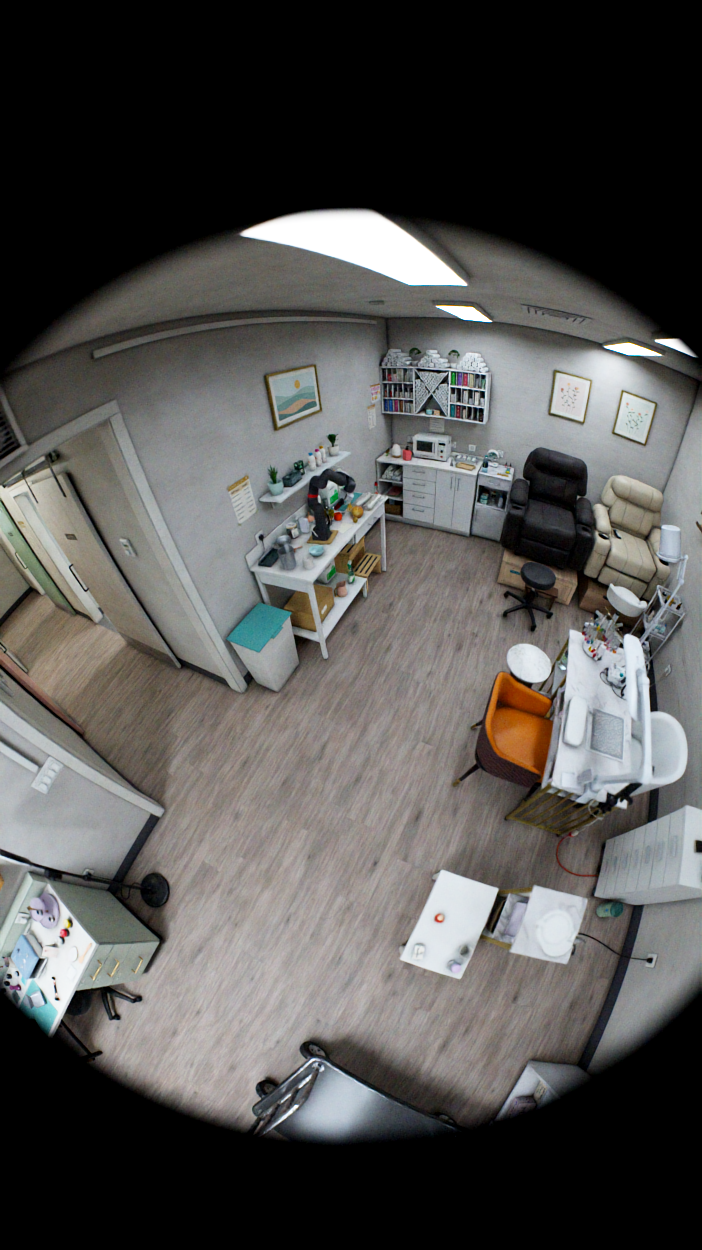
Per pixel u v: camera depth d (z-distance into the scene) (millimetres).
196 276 494
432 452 3409
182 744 2598
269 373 1689
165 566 1781
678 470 2108
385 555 3471
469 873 1885
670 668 2156
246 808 2264
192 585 1950
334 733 2568
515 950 1002
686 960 798
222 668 2607
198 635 2373
